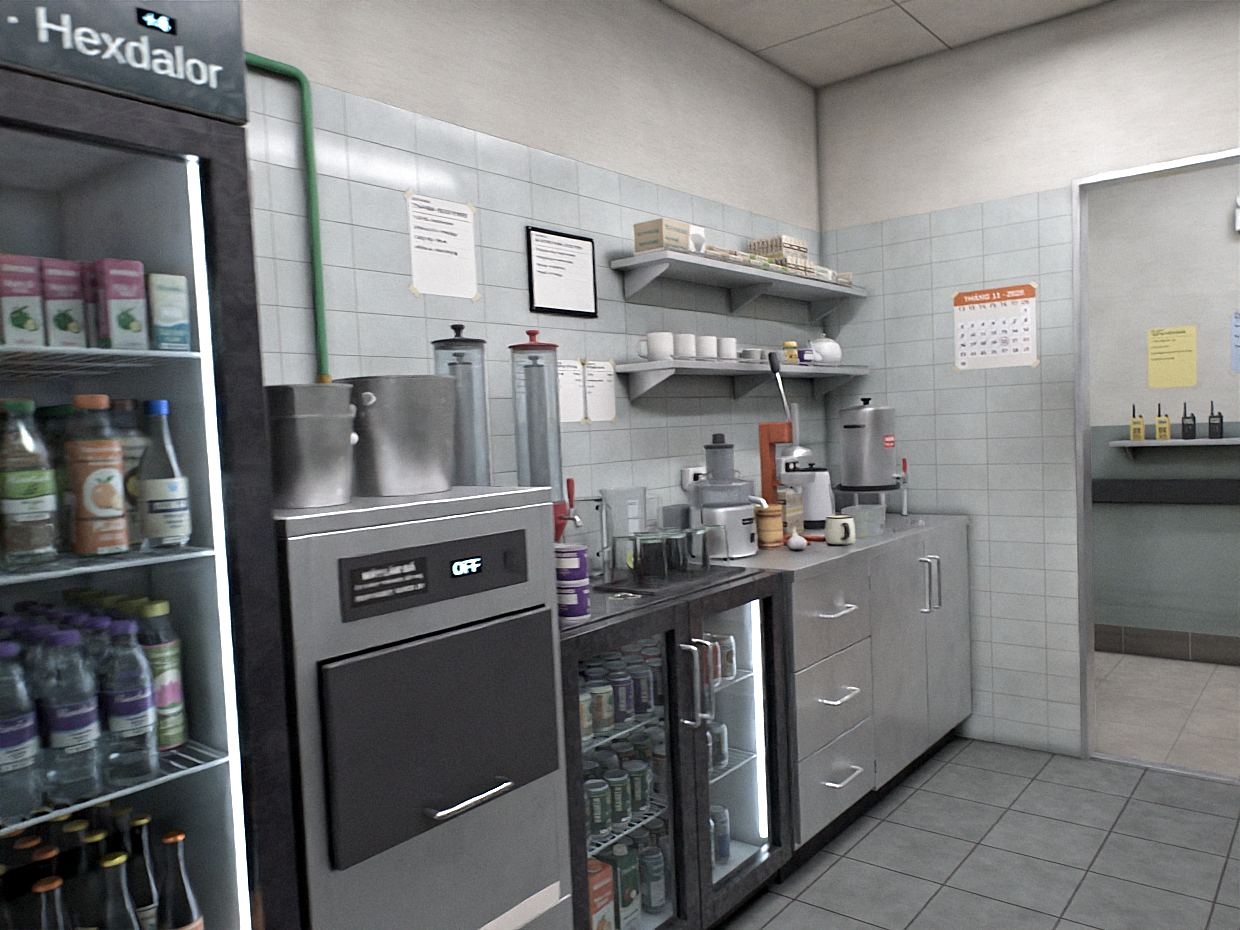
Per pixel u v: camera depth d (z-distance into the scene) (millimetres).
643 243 2764
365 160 2139
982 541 3597
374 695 1417
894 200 3718
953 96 3545
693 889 2174
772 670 2481
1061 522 3412
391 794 1442
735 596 2319
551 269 2616
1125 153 3197
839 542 2917
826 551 2807
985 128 3480
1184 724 3738
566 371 2678
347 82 2101
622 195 2881
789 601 2511
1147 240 4622
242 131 1268
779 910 2457
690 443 3175
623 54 2884
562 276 2652
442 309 2318
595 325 2780
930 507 3716
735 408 3402
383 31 2179
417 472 1692
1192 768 3289
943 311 3627
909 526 3230
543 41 2603
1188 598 4623
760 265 3122
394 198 2203
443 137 2320
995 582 3577
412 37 2245
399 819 1454
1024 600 3514
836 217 3879
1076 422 3352
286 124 1983
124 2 1143
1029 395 3450
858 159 3801
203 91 1220
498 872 1651
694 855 2177
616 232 2858
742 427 3441
